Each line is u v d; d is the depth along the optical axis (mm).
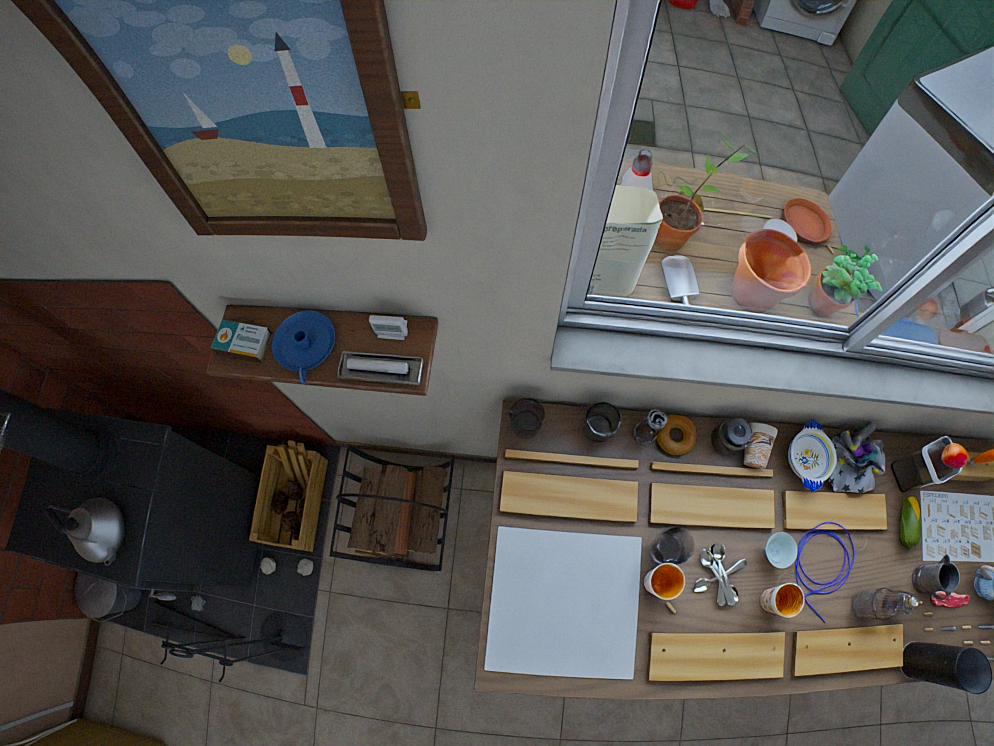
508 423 1337
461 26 432
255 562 1914
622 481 1270
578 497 1256
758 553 1223
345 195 664
